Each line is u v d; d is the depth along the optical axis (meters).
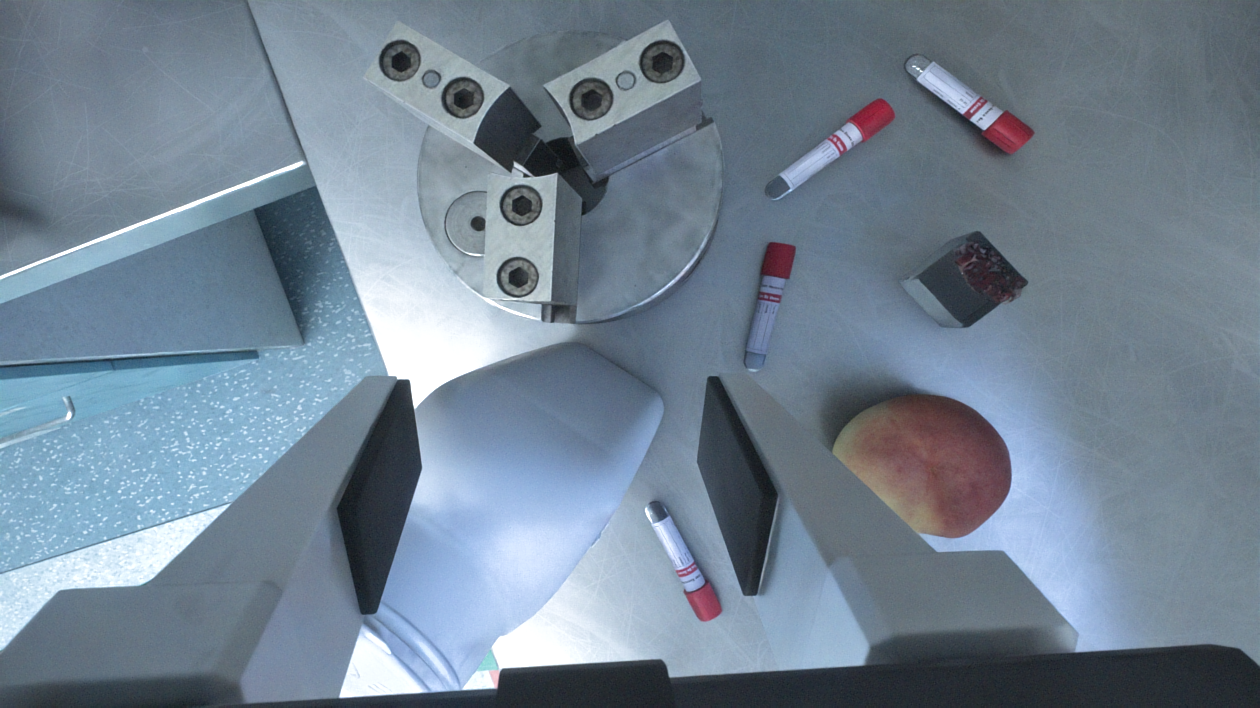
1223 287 0.349
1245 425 0.352
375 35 0.395
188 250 1.143
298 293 1.370
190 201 0.416
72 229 0.427
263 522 0.066
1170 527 0.360
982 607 0.055
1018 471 0.367
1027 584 0.058
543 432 0.214
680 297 0.383
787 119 0.370
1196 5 0.343
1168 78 0.346
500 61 0.324
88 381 0.958
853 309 0.372
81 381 0.943
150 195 0.419
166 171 0.416
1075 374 0.361
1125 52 0.348
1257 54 0.341
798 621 0.071
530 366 0.268
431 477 0.187
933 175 0.363
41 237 0.430
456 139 0.289
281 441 1.395
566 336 0.393
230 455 1.411
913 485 0.305
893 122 0.364
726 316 0.381
